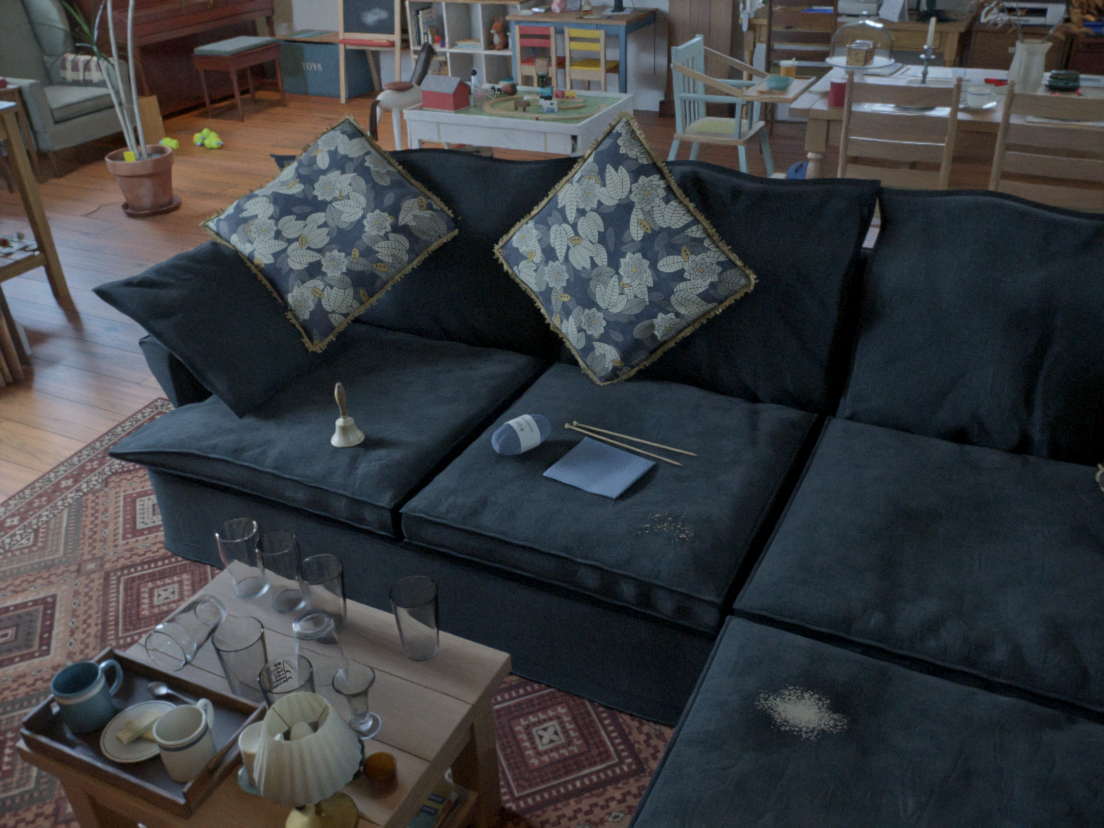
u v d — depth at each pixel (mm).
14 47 6419
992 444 2375
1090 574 1918
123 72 6406
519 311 2888
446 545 2250
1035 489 2175
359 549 2424
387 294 3013
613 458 2369
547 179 2890
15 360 3741
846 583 1934
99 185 6027
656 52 6961
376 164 2890
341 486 2341
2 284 4671
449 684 1776
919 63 6232
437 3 7518
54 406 3609
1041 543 2023
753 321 2562
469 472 2332
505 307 2893
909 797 1524
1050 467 2262
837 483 2239
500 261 2819
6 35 6368
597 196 2532
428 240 2827
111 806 1734
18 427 3484
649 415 2537
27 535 2913
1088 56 5346
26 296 4531
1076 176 3364
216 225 2890
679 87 4353
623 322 2583
